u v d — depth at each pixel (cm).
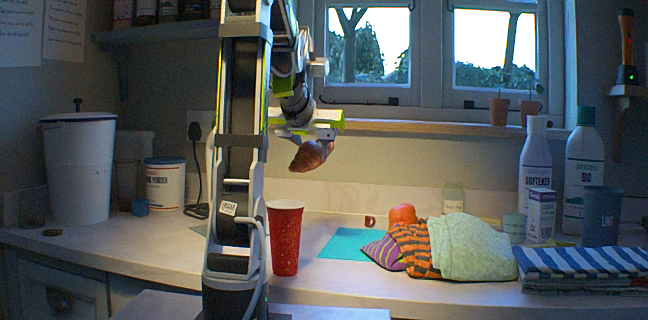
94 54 156.7
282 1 77.9
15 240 110.2
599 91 131.3
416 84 165.8
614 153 129.8
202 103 166.0
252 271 63.2
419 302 83.3
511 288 87.3
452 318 81.9
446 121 161.6
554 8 148.5
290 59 93.0
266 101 68.6
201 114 165.2
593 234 103.3
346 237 124.2
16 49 118.7
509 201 139.3
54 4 133.5
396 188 148.2
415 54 165.2
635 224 128.2
